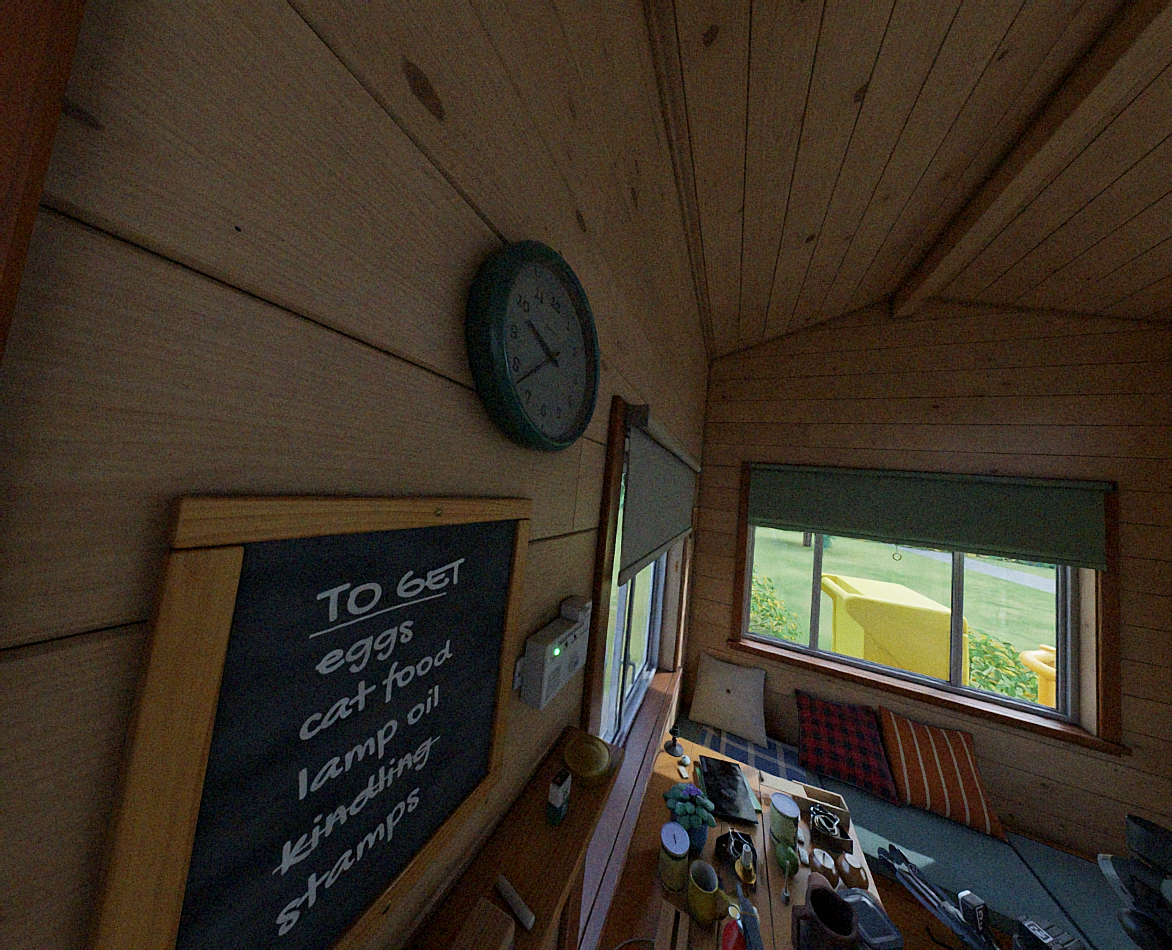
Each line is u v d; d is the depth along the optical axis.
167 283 0.140
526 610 0.410
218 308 0.154
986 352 1.820
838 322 2.129
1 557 0.112
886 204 1.309
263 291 0.168
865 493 1.951
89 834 0.131
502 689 0.353
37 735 0.120
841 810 1.177
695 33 0.740
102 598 0.130
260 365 0.169
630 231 0.671
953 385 1.863
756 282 1.643
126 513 0.134
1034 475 1.695
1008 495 1.705
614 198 0.582
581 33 0.441
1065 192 1.243
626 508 0.663
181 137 0.141
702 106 0.878
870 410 2.010
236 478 0.163
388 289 0.226
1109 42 0.856
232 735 0.162
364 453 0.219
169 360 0.142
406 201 0.234
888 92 0.924
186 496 0.142
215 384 0.155
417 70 0.235
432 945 0.281
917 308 1.898
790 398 2.197
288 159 0.173
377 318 0.221
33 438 0.115
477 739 0.329
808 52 0.808
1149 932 0.521
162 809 0.139
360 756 0.221
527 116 0.350
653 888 0.926
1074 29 0.858
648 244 0.796
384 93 0.216
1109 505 1.570
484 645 0.330
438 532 0.269
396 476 0.241
